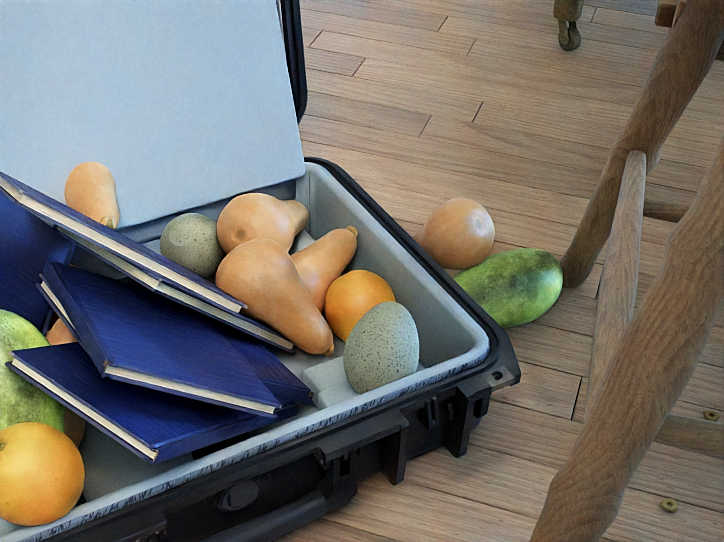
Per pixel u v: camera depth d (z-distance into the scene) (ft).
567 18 4.562
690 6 2.450
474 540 2.578
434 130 4.119
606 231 3.098
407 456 2.712
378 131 4.104
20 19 2.786
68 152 2.923
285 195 3.347
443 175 3.866
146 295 2.686
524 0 5.109
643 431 1.773
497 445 2.825
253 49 3.113
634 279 2.366
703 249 1.596
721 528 2.623
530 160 3.961
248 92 3.135
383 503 2.662
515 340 3.160
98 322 2.297
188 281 2.523
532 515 2.642
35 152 2.880
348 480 2.508
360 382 2.596
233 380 2.331
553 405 2.948
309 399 2.651
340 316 2.944
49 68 2.849
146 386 2.144
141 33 2.945
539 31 4.840
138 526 2.229
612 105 4.307
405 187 3.798
